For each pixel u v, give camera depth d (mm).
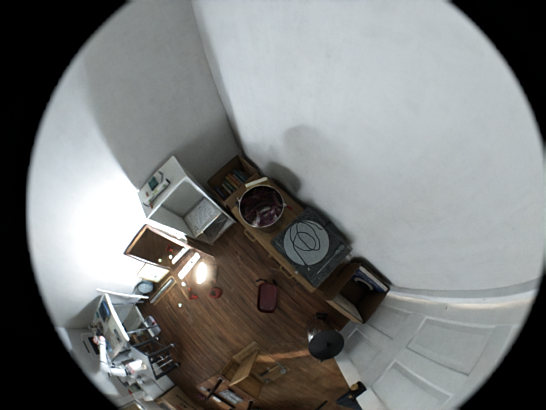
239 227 1831
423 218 445
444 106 181
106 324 640
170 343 1255
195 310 1473
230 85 715
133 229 979
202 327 1399
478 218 237
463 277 370
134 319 1294
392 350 620
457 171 246
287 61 385
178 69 538
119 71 254
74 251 406
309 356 1291
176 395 723
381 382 436
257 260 1700
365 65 252
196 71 634
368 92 310
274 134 827
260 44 370
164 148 857
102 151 454
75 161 287
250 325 1440
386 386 380
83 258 511
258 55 424
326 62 313
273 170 1251
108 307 740
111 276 887
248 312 1495
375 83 275
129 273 1135
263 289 1511
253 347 1323
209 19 312
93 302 637
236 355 1284
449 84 135
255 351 1304
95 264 658
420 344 475
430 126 245
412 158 349
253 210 1134
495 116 77
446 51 82
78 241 446
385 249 800
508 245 134
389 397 285
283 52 360
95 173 468
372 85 285
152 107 591
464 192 254
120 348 564
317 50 293
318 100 451
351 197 732
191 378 1058
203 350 1278
